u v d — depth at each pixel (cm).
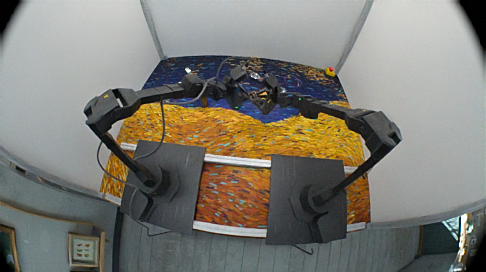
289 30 77.1
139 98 27.1
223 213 56.4
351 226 49.0
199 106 79.7
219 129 73.3
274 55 97.7
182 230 49.5
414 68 27.4
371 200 55.1
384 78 48.6
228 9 68.5
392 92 44.5
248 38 87.5
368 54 57.3
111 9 37.2
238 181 62.4
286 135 72.2
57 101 27.8
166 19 72.6
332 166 61.3
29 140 15.3
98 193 53.4
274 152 68.2
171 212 52.4
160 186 50.2
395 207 37.7
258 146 69.5
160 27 77.9
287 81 89.9
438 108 18.7
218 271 95.8
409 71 30.8
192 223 51.0
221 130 73.1
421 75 24.4
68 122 35.9
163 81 90.4
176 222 50.8
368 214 53.0
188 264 97.2
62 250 30.9
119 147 31.8
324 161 62.4
